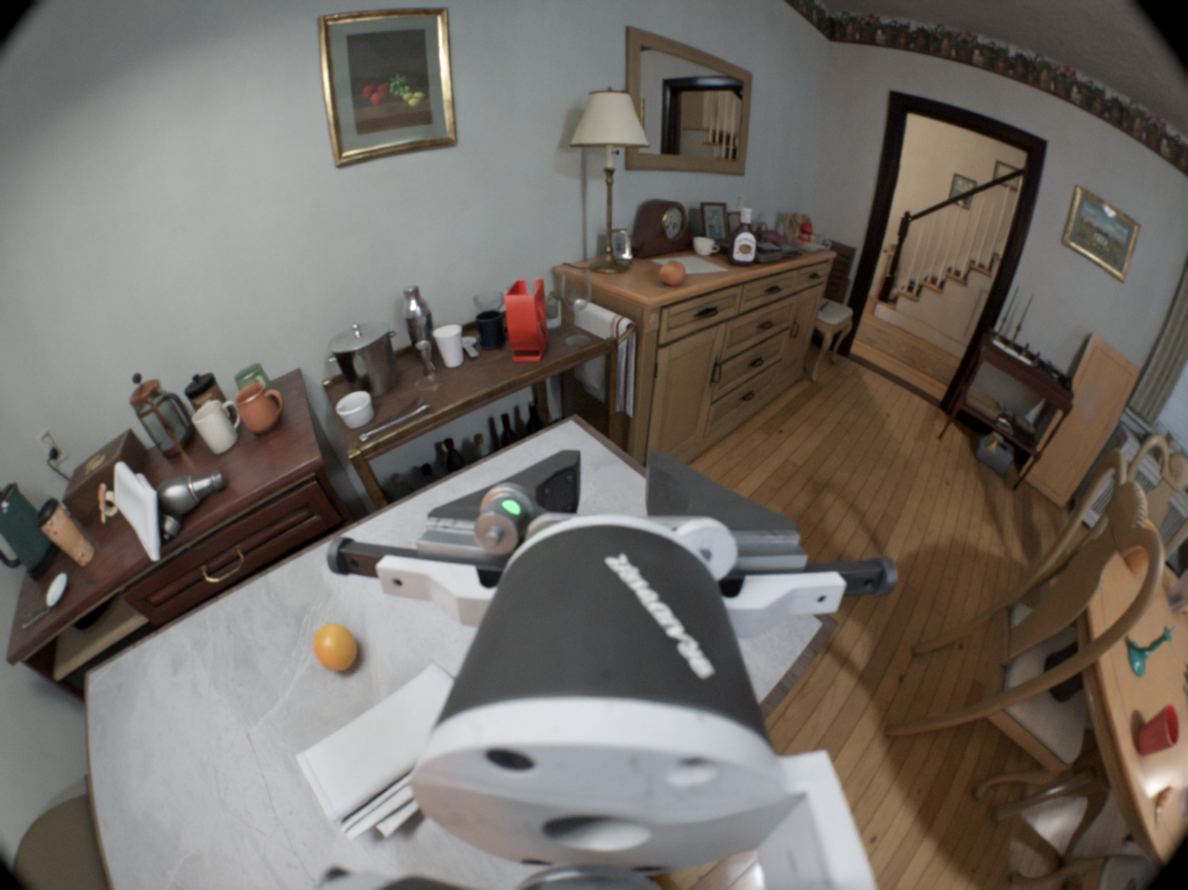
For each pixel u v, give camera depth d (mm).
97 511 501
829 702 1012
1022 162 1781
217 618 476
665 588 62
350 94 637
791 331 1968
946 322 2945
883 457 1898
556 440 823
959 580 1266
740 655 58
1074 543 1240
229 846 212
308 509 698
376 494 835
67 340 408
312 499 689
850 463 1869
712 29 1086
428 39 649
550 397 1750
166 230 519
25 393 330
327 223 818
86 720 232
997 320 1656
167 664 387
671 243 1494
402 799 303
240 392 683
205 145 478
